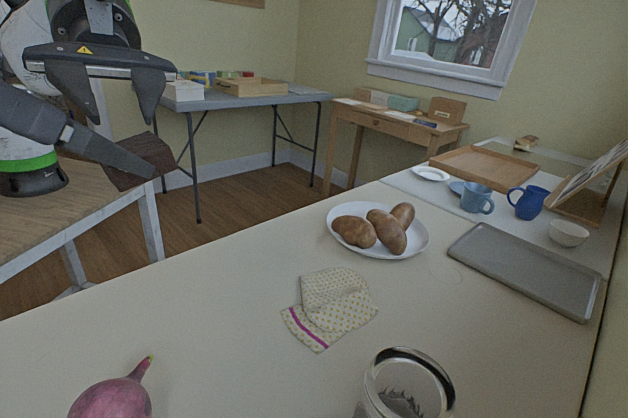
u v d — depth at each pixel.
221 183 2.563
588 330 0.528
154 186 2.289
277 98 1.995
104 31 0.365
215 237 1.922
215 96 1.817
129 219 1.985
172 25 1.939
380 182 0.982
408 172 1.083
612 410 0.332
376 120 1.858
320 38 2.453
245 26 2.267
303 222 0.727
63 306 0.454
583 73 1.471
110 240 1.786
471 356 0.458
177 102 1.597
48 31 0.441
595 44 1.410
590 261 0.718
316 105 2.693
